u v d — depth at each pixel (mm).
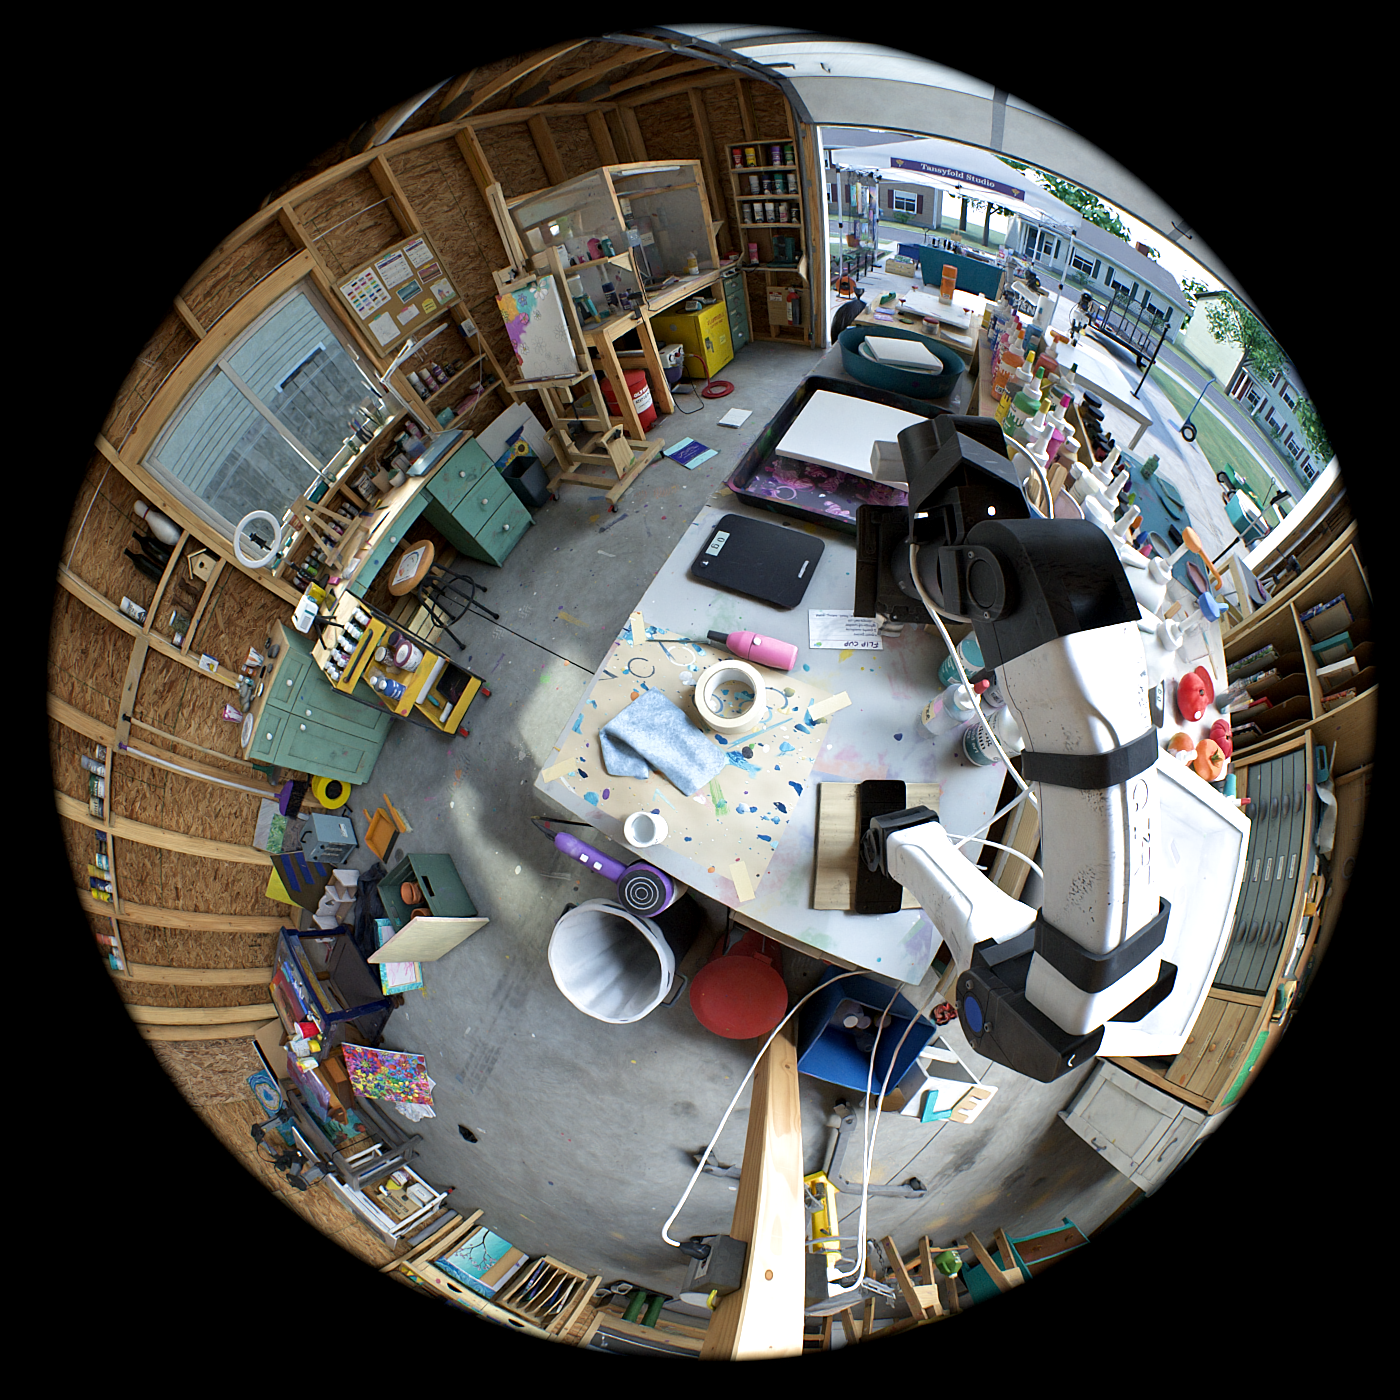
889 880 480
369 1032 1068
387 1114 901
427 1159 763
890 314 977
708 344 2135
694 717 627
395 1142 788
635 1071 1070
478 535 1752
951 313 904
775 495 754
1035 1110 626
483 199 715
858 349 864
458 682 1659
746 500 740
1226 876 180
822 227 1364
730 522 730
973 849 485
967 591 154
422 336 1186
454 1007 1224
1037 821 418
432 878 1281
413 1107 914
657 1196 757
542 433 2168
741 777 583
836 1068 790
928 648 602
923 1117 541
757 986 844
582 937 931
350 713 1479
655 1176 822
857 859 507
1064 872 114
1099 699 99
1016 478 144
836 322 2104
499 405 1953
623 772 603
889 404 819
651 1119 969
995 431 143
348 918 1439
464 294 1196
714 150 895
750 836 552
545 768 638
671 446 2143
